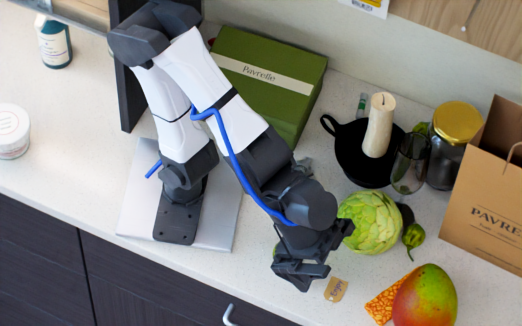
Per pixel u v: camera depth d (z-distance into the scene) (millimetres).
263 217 2038
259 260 1994
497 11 1882
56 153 2094
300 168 2059
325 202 1730
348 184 2079
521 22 1877
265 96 2068
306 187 1718
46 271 2294
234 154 1722
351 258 2001
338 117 2154
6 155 2066
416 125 2113
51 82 2176
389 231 1933
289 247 1843
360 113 2143
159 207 2017
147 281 2120
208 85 1708
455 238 2001
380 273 1987
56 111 2142
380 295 1949
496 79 2035
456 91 2107
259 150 1737
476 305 1960
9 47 2216
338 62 2191
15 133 2038
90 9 1883
